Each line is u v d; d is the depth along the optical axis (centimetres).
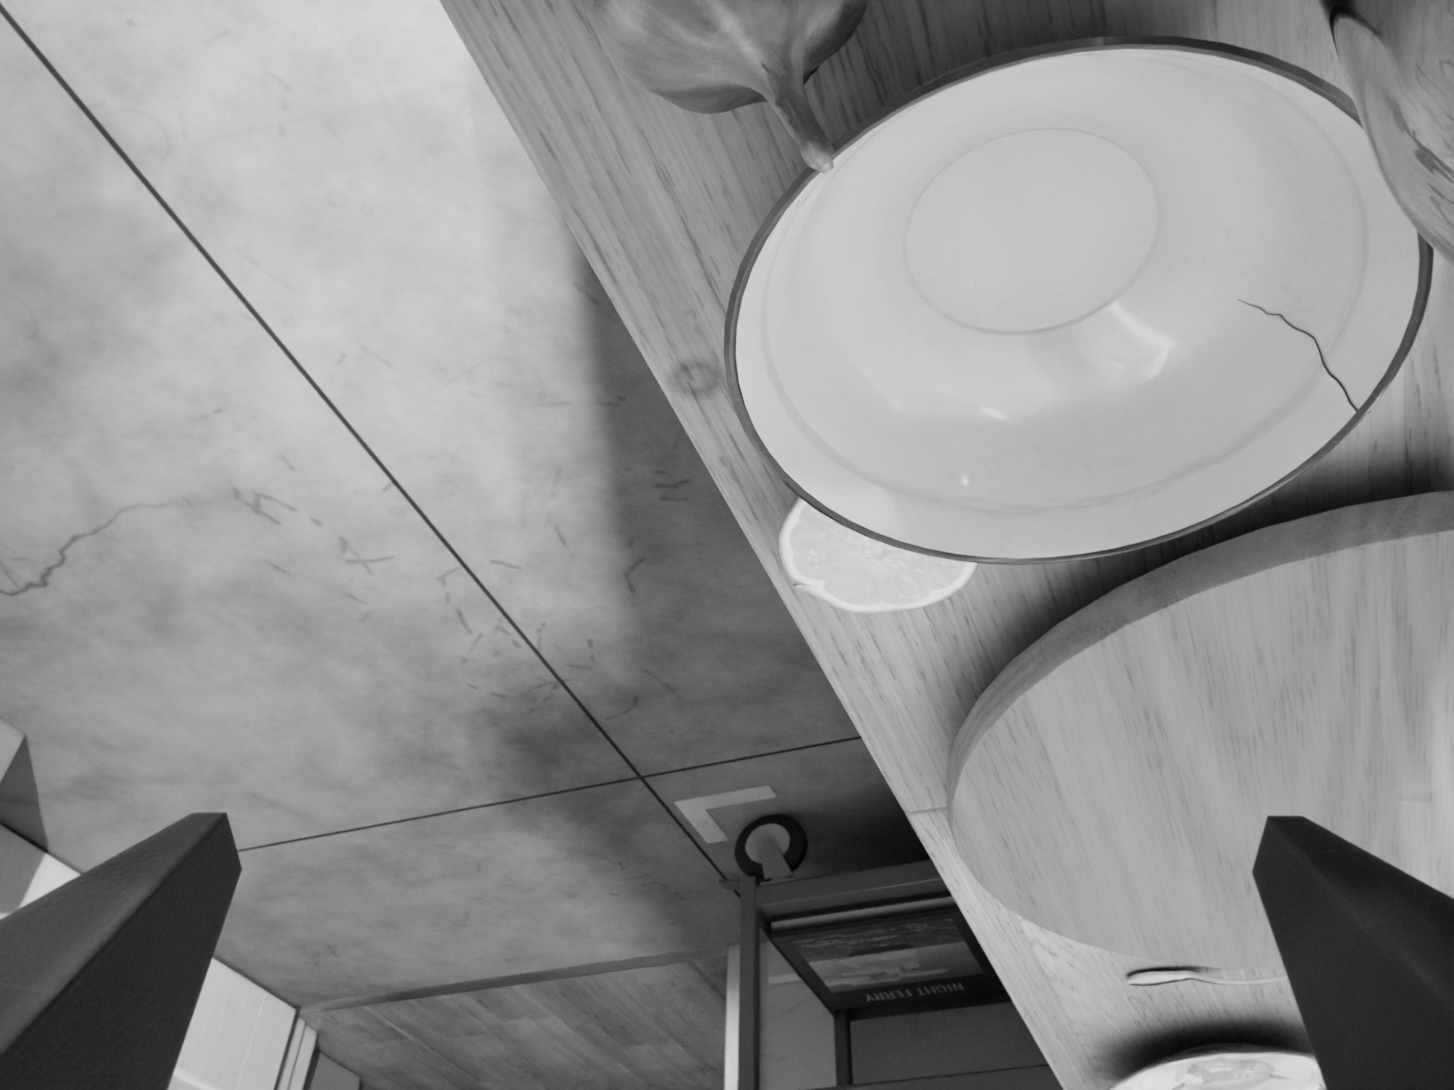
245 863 231.0
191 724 197.7
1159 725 41.8
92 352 142.5
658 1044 290.8
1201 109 27.7
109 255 132.7
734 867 227.7
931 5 28.1
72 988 7.1
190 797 214.1
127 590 173.6
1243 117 27.3
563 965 260.3
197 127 121.5
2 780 211.5
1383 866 8.3
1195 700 40.7
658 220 32.3
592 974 263.2
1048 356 33.8
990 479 34.0
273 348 141.5
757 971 189.5
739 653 180.8
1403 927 7.5
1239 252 30.6
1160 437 33.0
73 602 175.9
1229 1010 67.9
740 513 40.3
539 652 181.8
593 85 29.6
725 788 207.9
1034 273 32.4
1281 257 29.9
